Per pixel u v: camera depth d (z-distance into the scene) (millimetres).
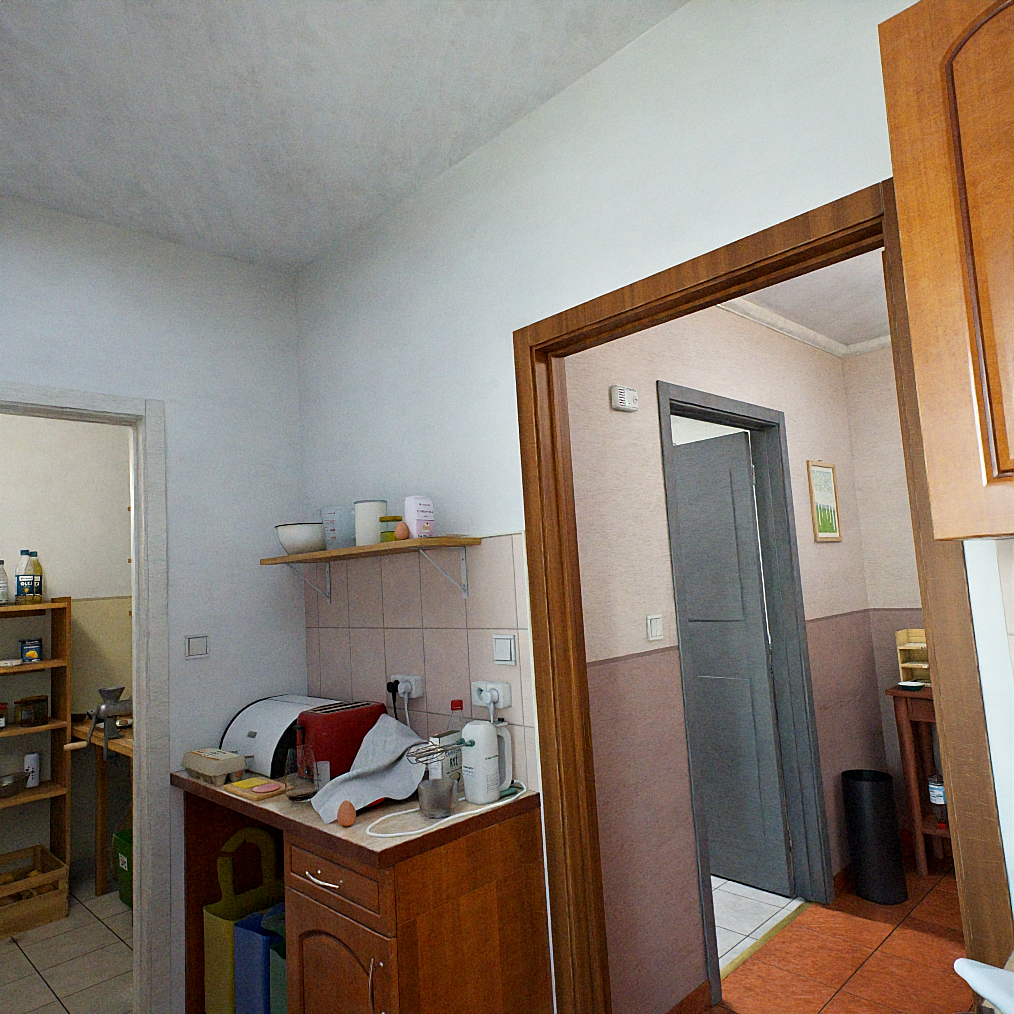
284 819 1819
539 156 1934
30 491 3925
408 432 2319
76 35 1615
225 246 2602
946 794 1343
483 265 2082
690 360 2769
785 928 2855
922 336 973
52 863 3569
